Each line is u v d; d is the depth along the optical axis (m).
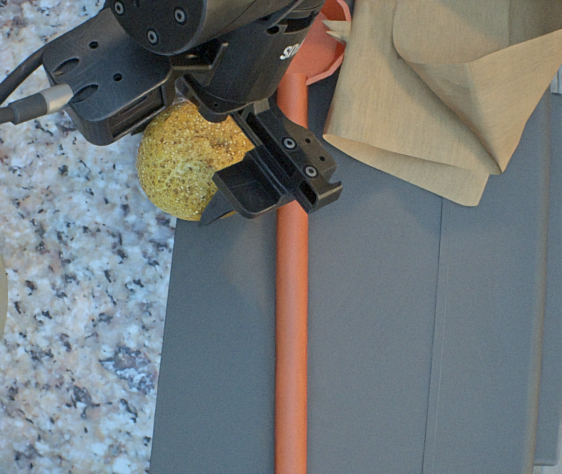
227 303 0.543
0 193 0.555
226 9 0.341
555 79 1.175
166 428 0.530
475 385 0.532
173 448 0.528
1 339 0.539
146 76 0.390
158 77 0.390
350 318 0.540
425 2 0.554
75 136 0.561
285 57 0.434
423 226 0.550
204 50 0.427
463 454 0.525
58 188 0.555
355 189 0.554
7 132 0.563
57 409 0.531
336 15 0.550
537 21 0.562
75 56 0.392
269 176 0.454
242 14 0.353
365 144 0.553
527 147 0.558
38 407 0.531
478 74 0.501
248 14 0.358
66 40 0.395
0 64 0.571
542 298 0.544
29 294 0.544
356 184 0.555
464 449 0.525
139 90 0.388
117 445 0.527
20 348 0.538
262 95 0.453
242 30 0.412
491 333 0.537
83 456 0.526
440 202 0.552
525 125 0.560
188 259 0.548
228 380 0.535
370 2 0.531
